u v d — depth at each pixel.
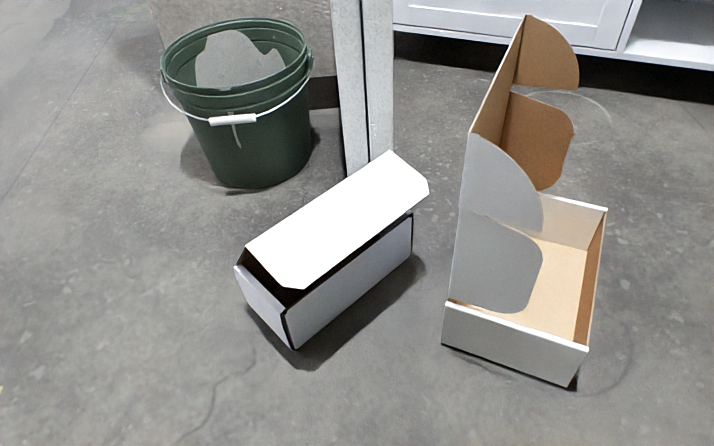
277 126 0.904
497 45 1.363
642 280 0.787
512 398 0.666
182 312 0.800
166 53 0.911
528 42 0.629
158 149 1.122
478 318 0.641
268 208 0.960
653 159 0.989
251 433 0.656
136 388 0.712
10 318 0.814
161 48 1.485
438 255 0.850
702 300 0.754
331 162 1.048
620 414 0.642
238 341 0.756
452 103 1.176
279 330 0.706
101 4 1.766
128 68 1.408
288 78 0.849
